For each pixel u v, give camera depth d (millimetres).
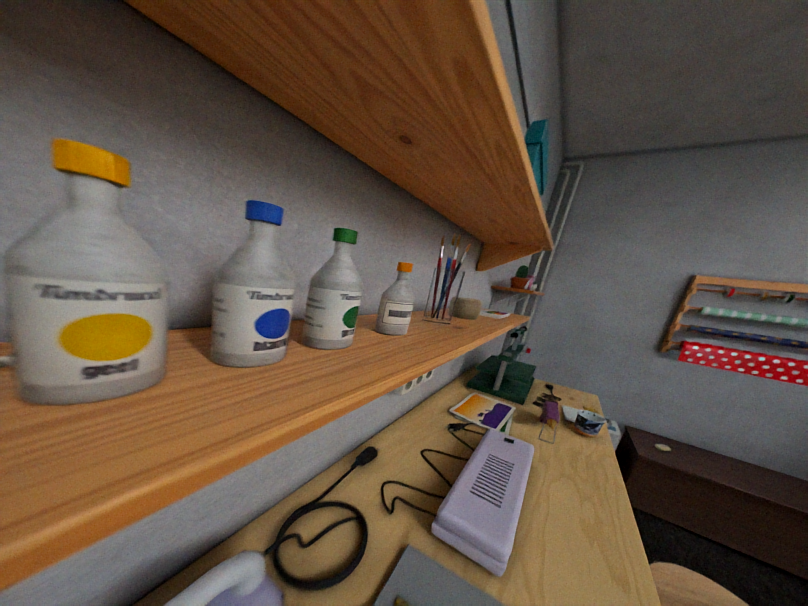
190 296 290
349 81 247
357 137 348
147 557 337
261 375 199
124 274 132
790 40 944
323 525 471
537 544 490
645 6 898
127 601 333
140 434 121
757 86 1143
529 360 2169
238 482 418
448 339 416
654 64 1105
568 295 1995
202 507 379
